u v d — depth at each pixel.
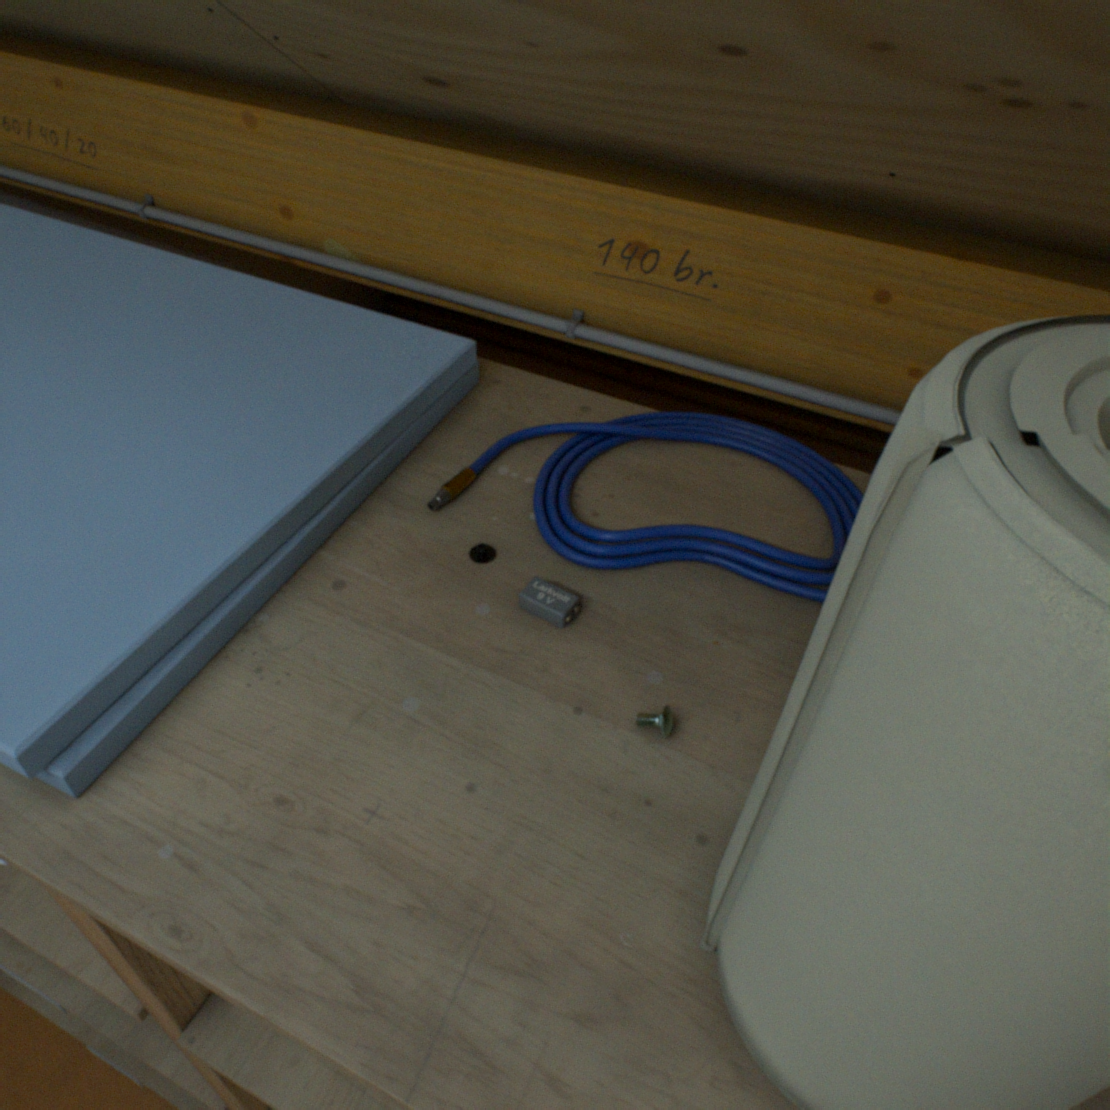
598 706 0.630
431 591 0.709
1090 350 0.272
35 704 0.541
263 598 0.686
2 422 0.758
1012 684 0.223
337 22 0.758
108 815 0.552
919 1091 0.357
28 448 0.732
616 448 0.865
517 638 0.675
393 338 0.891
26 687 0.551
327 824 0.553
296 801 0.565
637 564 0.733
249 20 0.823
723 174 0.842
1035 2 0.437
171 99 1.034
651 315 0.922
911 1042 0.335
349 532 0.758
